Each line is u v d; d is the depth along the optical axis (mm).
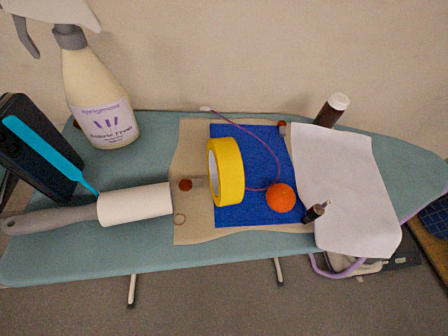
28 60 430
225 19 414
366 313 1077
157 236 318
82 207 294
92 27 252
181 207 350
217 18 410
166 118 469
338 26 453
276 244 337
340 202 402
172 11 391
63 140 313
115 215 287
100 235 307
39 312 897
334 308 1069
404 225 1341
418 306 1133
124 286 995
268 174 412
